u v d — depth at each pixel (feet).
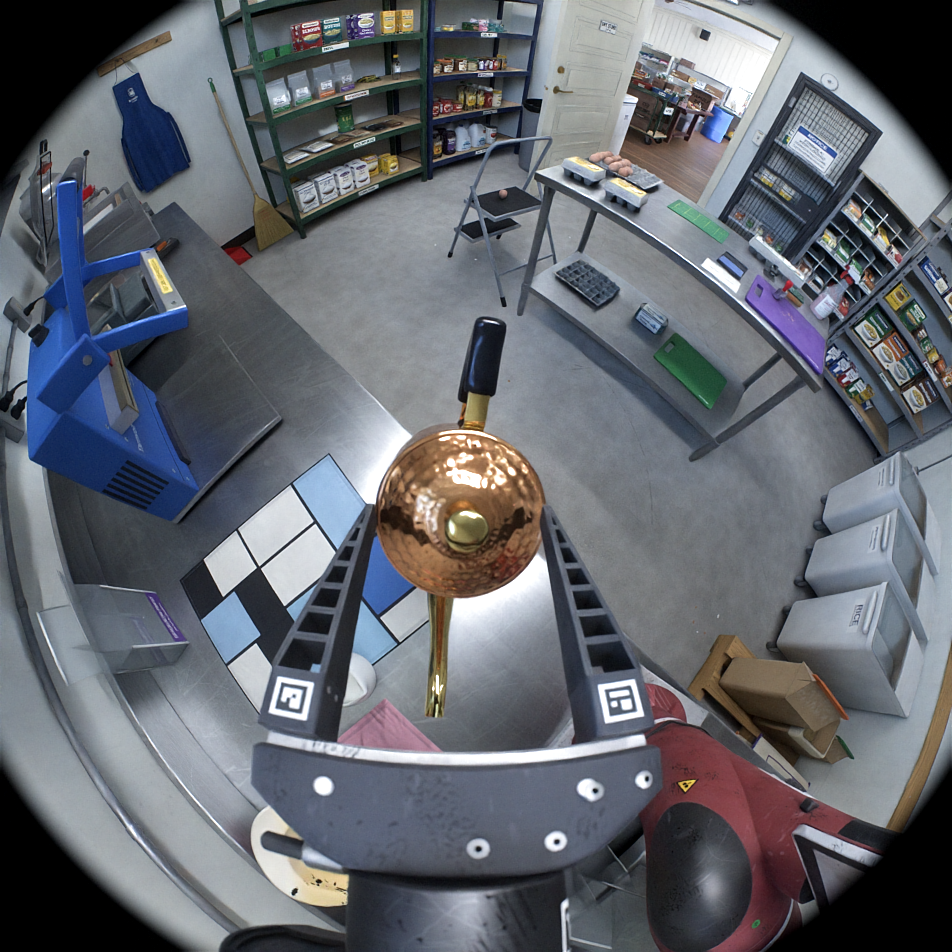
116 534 1.586
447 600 0.905
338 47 3.121
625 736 0.304
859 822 0.229
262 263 6.346
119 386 1.068
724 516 5.102
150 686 1.261
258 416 1.849
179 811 0.799
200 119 3.303
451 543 0.515
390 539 0.615
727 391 4.999
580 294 5.369
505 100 7.247
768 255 3.197
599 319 5.204
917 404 4.158
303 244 6.583
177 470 1.514
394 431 1.951
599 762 0.255
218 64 2.505
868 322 4.439
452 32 3.891
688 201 3.669
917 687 1.990
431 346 5.717
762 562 4.876
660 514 5.034
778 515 5.193
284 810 0.202
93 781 0.515
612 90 5.235
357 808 0.214
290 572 1.654
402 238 6.714
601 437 5.380
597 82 4.829
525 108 6.419
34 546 1.005
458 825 0.210
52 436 0.708
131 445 1.139
